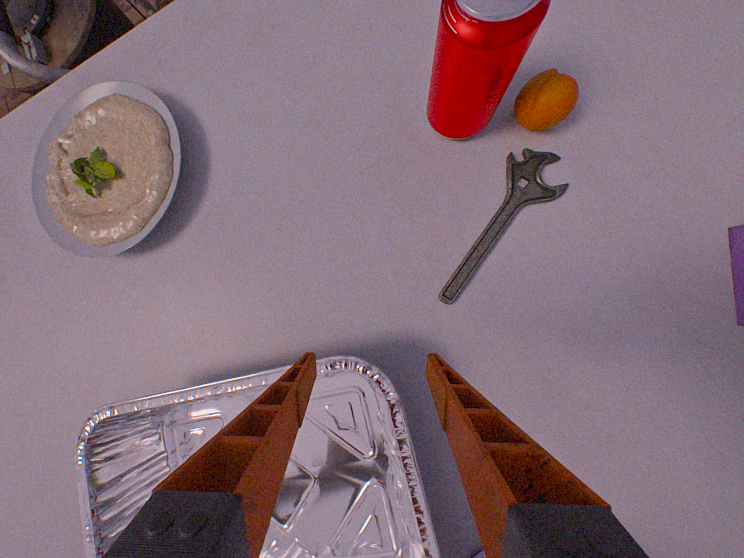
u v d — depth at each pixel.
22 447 0.339
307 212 0.291
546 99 0.217
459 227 0.262
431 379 0.112
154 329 0.316
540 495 0.065
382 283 0.272
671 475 0.220
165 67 0.338
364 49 0.292
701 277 0.225
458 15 0.159
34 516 0.329
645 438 0.225
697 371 0.222
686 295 0.226
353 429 0.267
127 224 0.301
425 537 0.191
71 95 0.362
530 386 0.243
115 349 0.324
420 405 0.258
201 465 0.065
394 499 0.256
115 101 0.315
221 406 0.294
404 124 0.279
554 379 0.240
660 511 0.220
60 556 0.318
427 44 0.280
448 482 0.249
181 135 0.327
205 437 0.295
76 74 0.363
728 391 0.217
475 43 0.161
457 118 0.229
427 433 0.255
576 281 0.242
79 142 0.327
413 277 0.267
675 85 0.238
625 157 0.241
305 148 0.297
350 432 0.268
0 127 0.382
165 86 0.336
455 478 0.249
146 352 0.316
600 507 0.051
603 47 0.250
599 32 0.251
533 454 0.065
